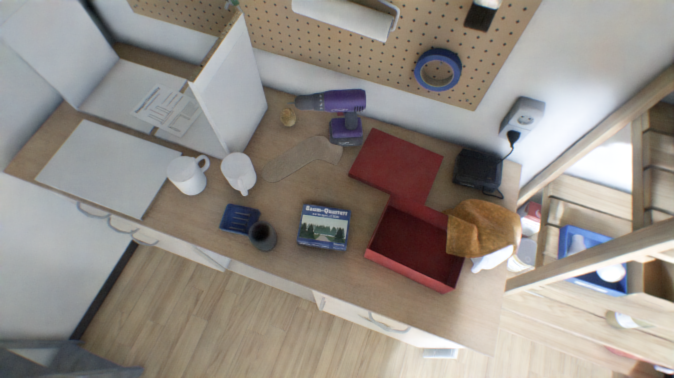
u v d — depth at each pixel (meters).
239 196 1.054
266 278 1.698
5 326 1.289
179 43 1.214
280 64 1.125
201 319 1.721
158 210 1.029
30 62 0.975
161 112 1.157
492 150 1.134
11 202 1.165
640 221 0.666
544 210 1.061
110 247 1.689
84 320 1.666
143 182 1.049
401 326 1.119
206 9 0.997
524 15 0.703
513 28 0.734
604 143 0.946
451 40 0.810
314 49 0.988
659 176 0.680
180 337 1.684
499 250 0.879
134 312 1.728
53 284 1.436
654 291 0.936
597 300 0.927
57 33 1.020
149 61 1.272
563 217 1.025
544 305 1.283
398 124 1.185
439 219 0.976
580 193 1.060
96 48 1.154
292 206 1.043
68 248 1.450
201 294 1.771
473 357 1.674
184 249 1.385
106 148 1.096
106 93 1.187
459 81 0.908
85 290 1.621
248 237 1.000
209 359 1.647
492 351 0.887
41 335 1.460
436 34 0.810
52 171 1.059
